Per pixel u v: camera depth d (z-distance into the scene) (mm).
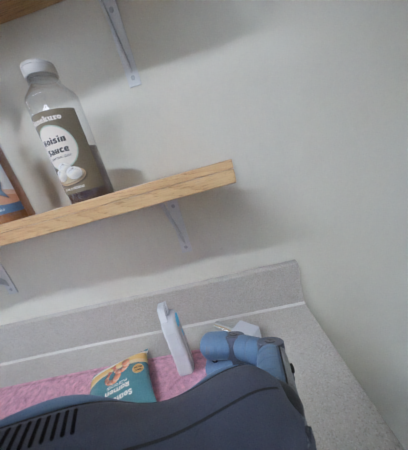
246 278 471
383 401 587
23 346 556
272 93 382
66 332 537
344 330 526
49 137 312
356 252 464
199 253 480
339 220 445
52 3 355
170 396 364
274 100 385
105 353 506
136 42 368
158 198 304
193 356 426
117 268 500
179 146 415
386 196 427
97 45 372
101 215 315
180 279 501
